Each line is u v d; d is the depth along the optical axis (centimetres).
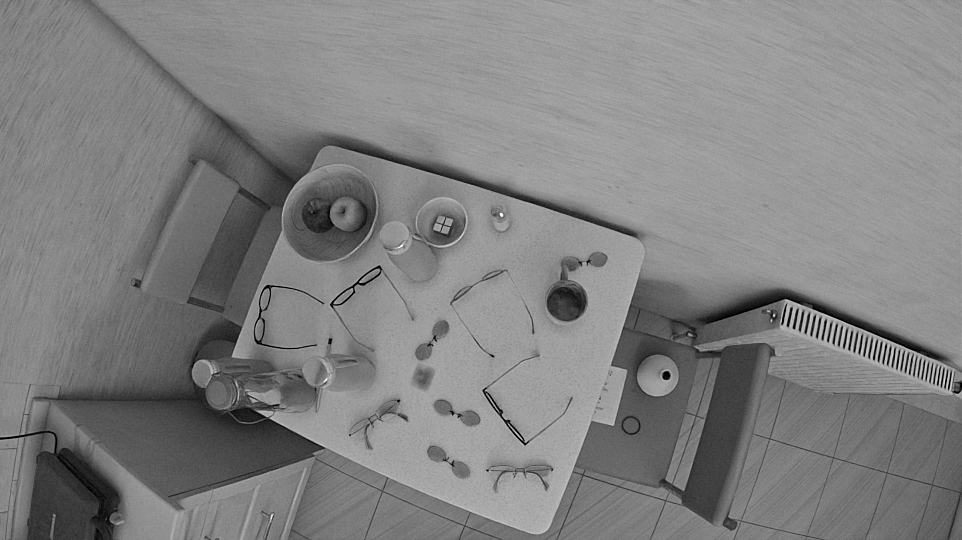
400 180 101.9
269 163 152.5
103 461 79.1
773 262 80.9
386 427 90.1
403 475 87.6
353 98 82.0
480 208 98.4
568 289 89.1
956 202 38.8
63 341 87.8
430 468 87.4
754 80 41.3
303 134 111.4
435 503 155.3
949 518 124.3
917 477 132.3
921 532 125.8
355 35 60.9
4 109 57.7
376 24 56.8
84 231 87.6
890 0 24.1
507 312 92.9
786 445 145.3
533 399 88.5
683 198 73.2
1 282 67.3
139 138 95.7
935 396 138.3
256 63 78.9
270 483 122.2
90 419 89.8
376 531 154.7
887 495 133.3
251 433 143.2
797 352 99.5
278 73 80.6
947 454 131.7
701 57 41.9
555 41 49.0
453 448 87.9
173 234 100.8
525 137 74.7
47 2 57.3
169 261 102.0
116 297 103.1
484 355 91.5
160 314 121.9
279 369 95.1
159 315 121.6
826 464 141.1
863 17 27.1
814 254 70.2
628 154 67.3
